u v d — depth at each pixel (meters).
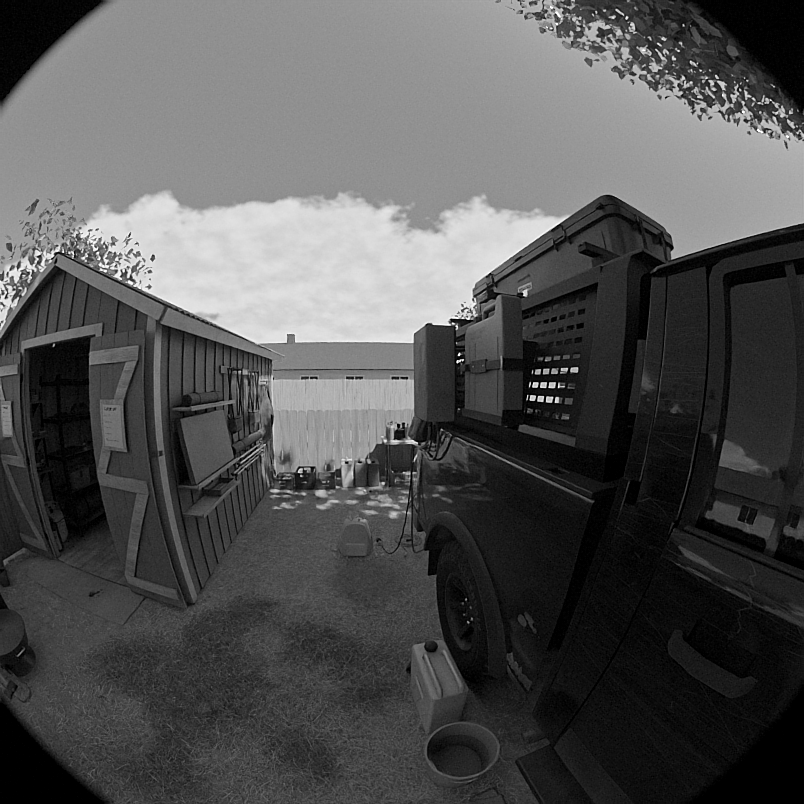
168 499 1.516
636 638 0.319
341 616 1.720
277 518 3.226
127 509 1.354
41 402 1.484
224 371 2.587
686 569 0.277
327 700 0.996
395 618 1.730
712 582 0.218
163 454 1.481
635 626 0.333
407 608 1.820
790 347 0.519
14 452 1.043
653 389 0.465
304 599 1.853
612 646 0.371
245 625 1.463
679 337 0.411
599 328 0.683
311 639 1.461
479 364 1.096
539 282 1.309
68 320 1.228
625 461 0.613
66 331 1.227
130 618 1.134
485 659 0.938
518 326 0.945
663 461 0.412
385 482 4.790
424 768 0.593
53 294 1.165
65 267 1.078
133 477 1.352
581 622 0.484
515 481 0.876
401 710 0.954
